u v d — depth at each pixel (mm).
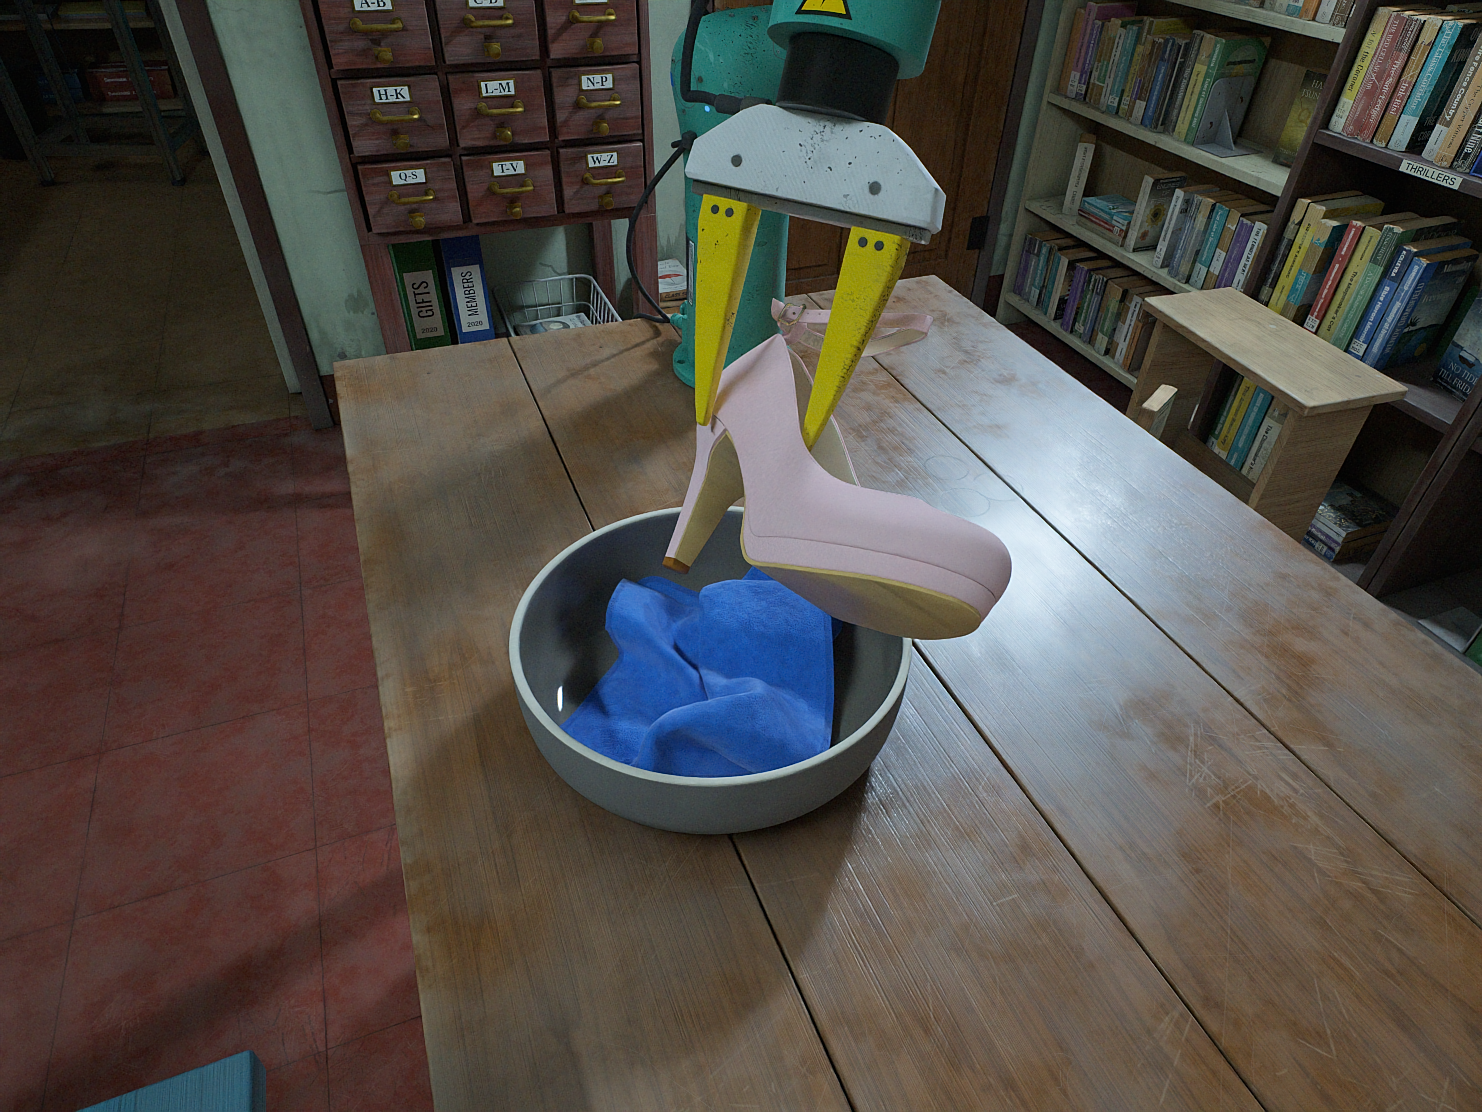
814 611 602
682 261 2311
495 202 1663
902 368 964
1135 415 1817
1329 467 1561
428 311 1864
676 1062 436
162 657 1639
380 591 681
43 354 2455
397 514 752
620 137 1693
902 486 800
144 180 3482
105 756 1474
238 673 1614
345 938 1254
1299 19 1724
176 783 1438
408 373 929
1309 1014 462
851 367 463
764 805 489
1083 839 534
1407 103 1487
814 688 587
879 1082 432
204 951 1237
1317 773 576
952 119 2350
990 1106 425
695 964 472
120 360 2443
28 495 1988
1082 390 937
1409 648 662
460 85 1534
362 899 1297
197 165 3629
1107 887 511
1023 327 2736
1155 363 1748
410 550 718
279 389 2353
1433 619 1659
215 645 1664
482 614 665
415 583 688
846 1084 431
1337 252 1644
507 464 811
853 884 508
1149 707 613
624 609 608
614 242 2218
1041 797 556
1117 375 2336
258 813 1400
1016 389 935
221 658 1640
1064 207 2424
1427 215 1750
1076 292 2420
